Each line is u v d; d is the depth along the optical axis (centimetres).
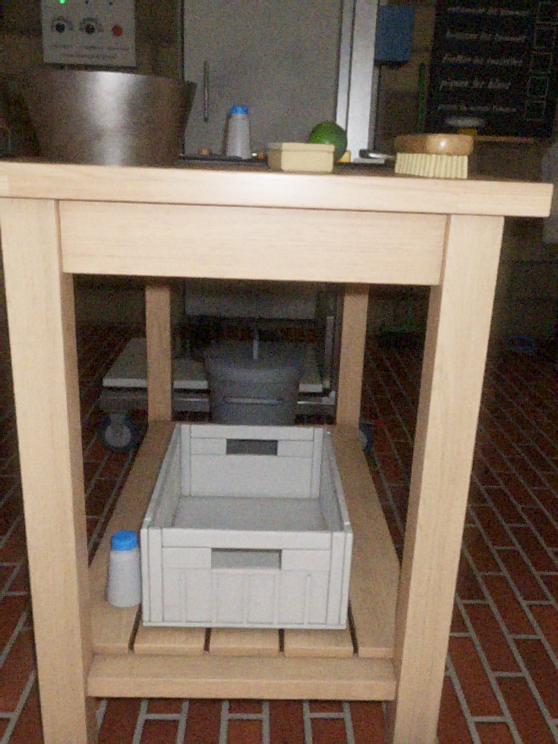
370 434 207.2
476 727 113.3
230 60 329.2
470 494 191.3
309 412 203.4
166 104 75.0
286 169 77.4
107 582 108.3
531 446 224.9
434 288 82.6
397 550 162.9
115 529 129.2
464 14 310.5
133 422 204.7
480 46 314.7
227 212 77.0
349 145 190.9
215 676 96.9
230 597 101.3
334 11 323.9
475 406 83.1
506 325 356.5
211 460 136.8
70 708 95.3
